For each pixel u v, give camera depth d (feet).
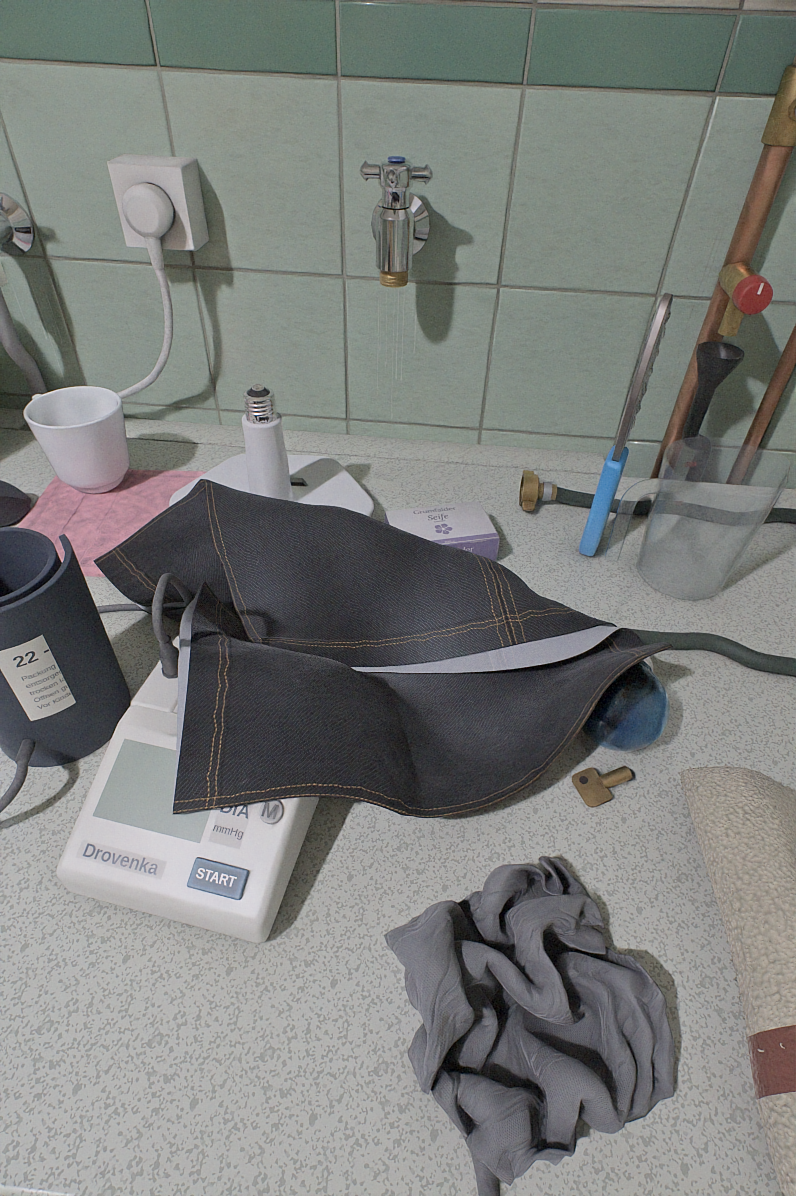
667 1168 0.937
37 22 1.754
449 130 1.821
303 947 1.138
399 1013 1.068
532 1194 0.913
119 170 1.849
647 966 1.132
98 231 2.089
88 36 1.763
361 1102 0.982
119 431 2.018
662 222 1.920
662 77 1.703
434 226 1.984
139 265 2.151
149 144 1.915
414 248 2.010
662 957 1.144
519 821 1.325
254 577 1.727
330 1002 1.077
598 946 1.105
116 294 2.219
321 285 2.132
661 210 1.900
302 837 1.239
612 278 2.034
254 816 1.155
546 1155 0.875
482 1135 0.907
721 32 1.636
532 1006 0.996
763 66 1.671
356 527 1.720
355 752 1.221
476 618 1.604
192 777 1.171
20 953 1.119
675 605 1.823
